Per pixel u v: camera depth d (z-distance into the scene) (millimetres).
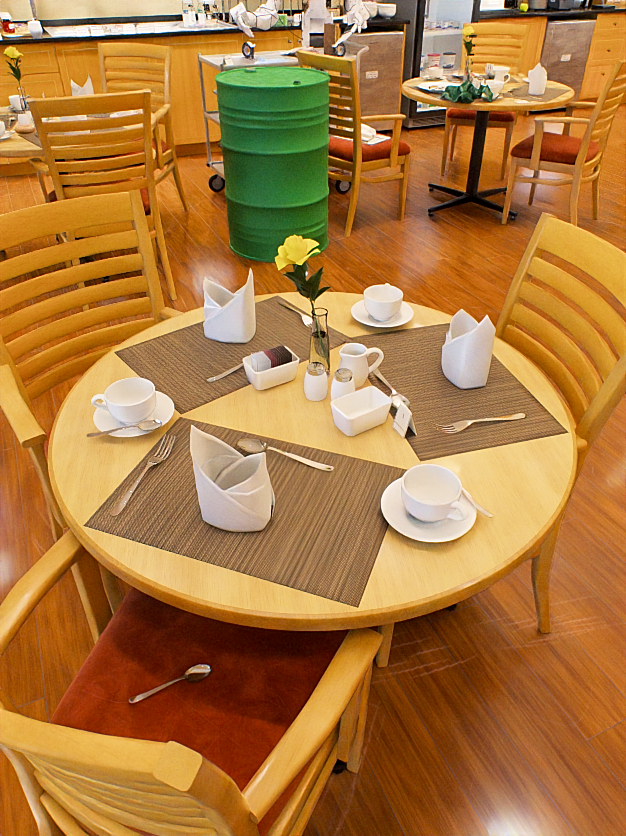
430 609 893
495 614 1708
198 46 4840
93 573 1123
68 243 1538
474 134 4066
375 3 5305
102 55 3778
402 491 970
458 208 4271
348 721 985
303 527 990
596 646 1631
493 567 929
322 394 1252
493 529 988
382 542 967
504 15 5755
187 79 4933
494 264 3539
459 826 1300
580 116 6477
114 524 995
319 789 1069
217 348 1421
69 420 1210
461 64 4750
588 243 1337
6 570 1825
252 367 1299
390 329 1493
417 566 930
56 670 1576
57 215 1504
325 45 4136
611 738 1444
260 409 1239
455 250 3697
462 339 1233
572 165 3647
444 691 1533
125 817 790
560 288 1409
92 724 985
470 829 1296
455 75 4245
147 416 1174
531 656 1608
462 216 4149
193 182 4720
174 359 1384
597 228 3979
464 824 1303
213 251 3682
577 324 1356
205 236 3867
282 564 931
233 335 1423
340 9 5636
